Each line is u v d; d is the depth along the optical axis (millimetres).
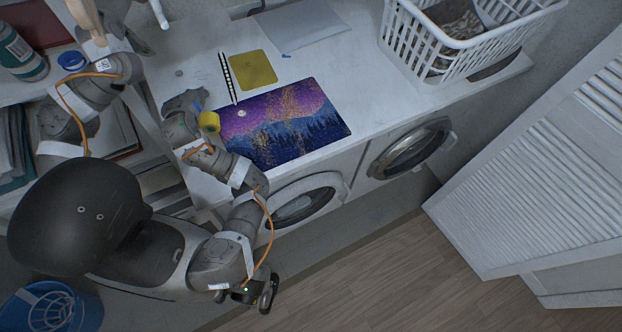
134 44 539
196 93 600
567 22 953
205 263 469
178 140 521
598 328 1548
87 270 325
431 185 1857
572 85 815
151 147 986
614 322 1568
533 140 990
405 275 1594
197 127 550
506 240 1316
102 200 325
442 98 972
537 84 1113
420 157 1564
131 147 929
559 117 882
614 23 856
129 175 359
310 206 1455
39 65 628
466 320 1516
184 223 531
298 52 1017
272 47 1018
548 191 1029
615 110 766
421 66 970
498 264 1428
